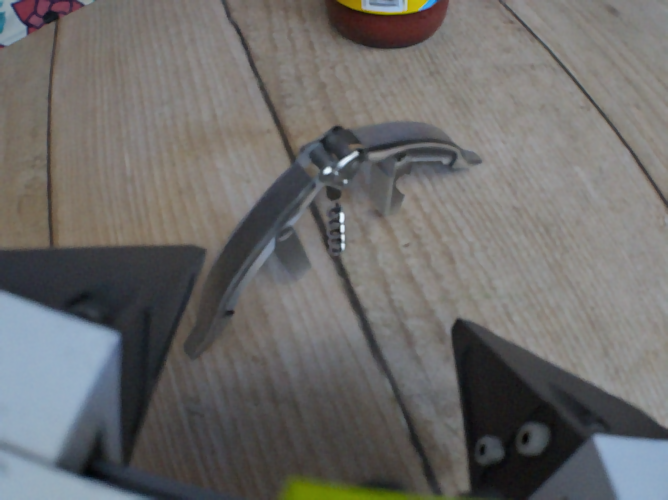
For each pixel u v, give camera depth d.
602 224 0.238
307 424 0.206
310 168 0.263
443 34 0.306
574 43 0.300
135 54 0.322
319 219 0.249
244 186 0.261
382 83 0.288
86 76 0.318
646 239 0.232
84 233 0.256
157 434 0.207
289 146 0.271
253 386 0.215
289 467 0.198
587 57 0.293
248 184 0.262
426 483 0.191
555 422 0.074
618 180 0.249
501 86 0.282
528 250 0.234
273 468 0.198
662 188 0.245
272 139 0.274
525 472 0.076
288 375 0.216
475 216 0.244
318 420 0.206
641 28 0.309
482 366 0.105
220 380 0.217
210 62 0.308
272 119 0.281
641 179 0.248
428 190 0.253
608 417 0.076
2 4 0.323
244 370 0.218
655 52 0.297
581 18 0.313
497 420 0.091
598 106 0.273
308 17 0.322
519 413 0.085
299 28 0.317
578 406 0.081
